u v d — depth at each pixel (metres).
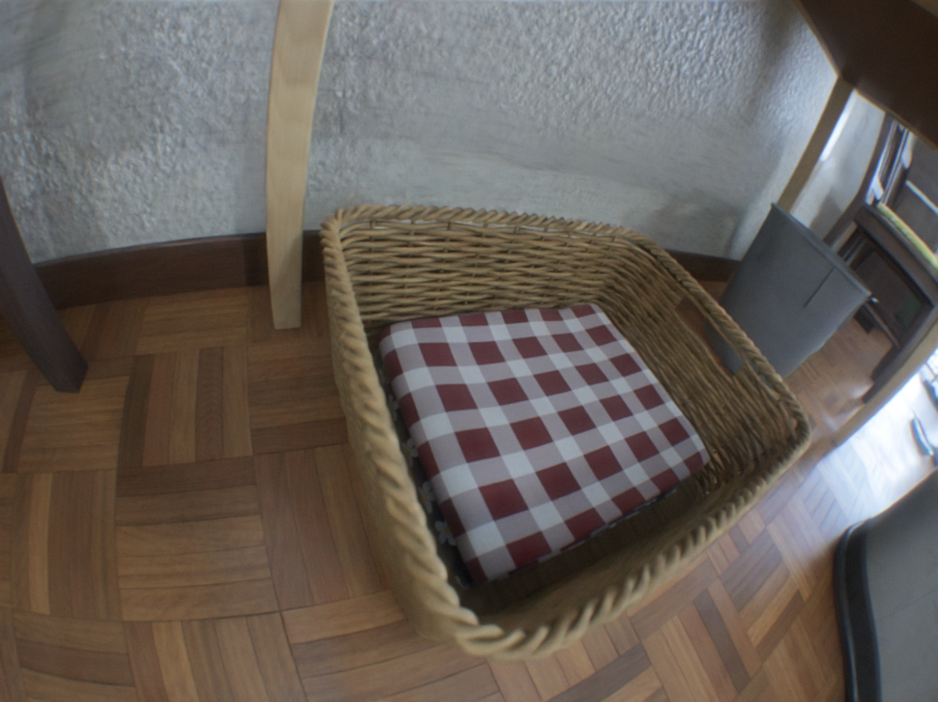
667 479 0.294
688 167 0.541
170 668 0.150
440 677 0.208
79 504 0.197
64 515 0.183
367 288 0.348
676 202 0.597
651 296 0.433
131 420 0.266
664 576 0.145
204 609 0.192
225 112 0.277
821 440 0.525
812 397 0.623
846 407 0.660
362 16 0.259
